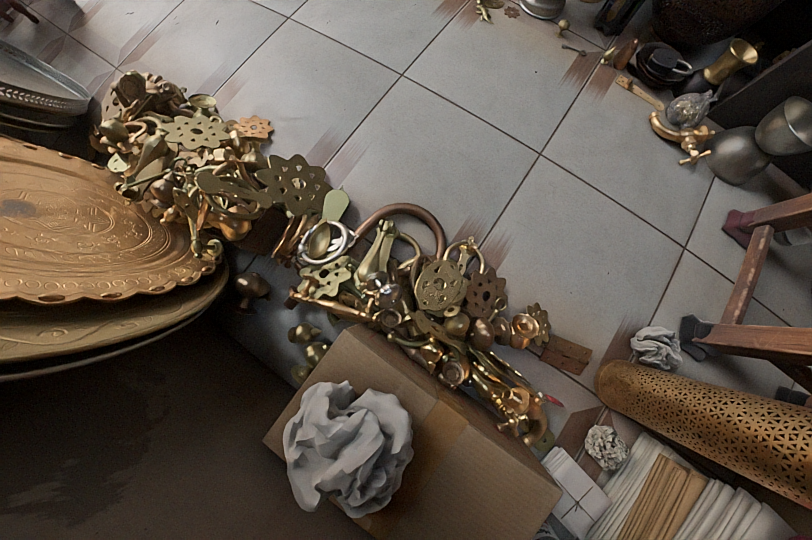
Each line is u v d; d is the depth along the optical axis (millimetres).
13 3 568
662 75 530
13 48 488
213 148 412
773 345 324
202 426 271
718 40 498
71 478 150
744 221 470
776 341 323
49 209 280
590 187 518
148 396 256
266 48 580
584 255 495
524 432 445
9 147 294
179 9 612
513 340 434
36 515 120
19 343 158
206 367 359
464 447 288
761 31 543
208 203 345
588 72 564
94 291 235
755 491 384
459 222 506
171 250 383
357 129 541
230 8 606
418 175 523
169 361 321
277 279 490
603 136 537
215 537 185
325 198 481
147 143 372
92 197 356
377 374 301
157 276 311
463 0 600
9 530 108
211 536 184
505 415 373
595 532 381
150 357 304
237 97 558
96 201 355
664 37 561
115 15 618
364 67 567
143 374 275
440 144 534
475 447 288
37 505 124
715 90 503
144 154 376
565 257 495
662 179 521
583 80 560
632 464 413
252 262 496
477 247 469
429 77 561
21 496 122
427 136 537
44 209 274
